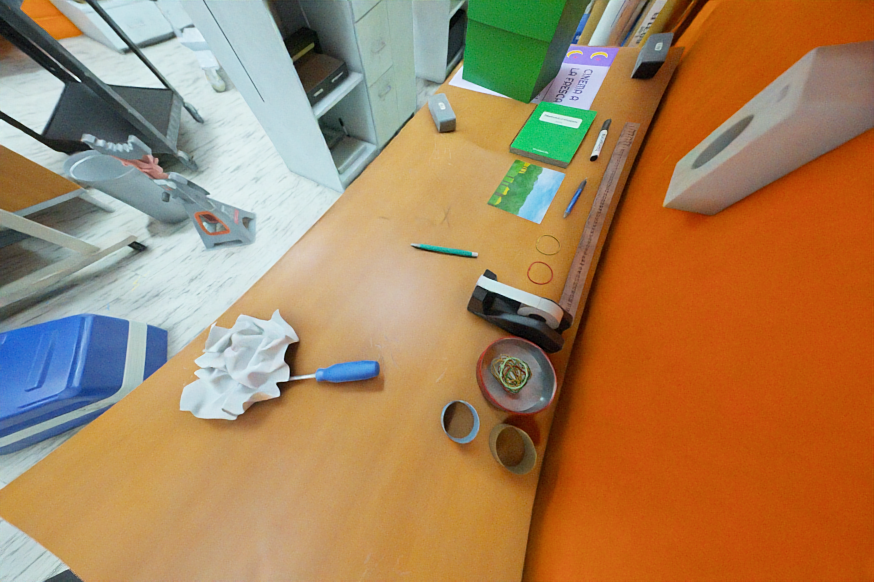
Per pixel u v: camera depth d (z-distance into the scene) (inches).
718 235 10.46
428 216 20.29
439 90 28.71
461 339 15.48
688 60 27.27
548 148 22.80
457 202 20.93
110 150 47.48
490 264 17.99
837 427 5.93
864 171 8.13
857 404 5.90
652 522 7.75
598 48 30.26
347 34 56.32
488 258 18.24
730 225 10.28
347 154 71.05
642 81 27.05
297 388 14.42
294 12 59.45
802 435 6.18
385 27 61.30
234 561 11.54
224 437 13.49
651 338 10.53
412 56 73.23
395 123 77.95
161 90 79.18
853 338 6.36
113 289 58.87
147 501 12.62
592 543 9.19
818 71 9.41
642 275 13.24
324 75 55.85
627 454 9.15
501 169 22.63
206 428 13.72
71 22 101.60
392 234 19.52
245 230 63.75
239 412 12.64
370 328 15.97
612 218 19.66
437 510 11.83
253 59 50.35
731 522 6.49
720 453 7.03
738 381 7.37
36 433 43.72
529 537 12.40
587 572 9.07
